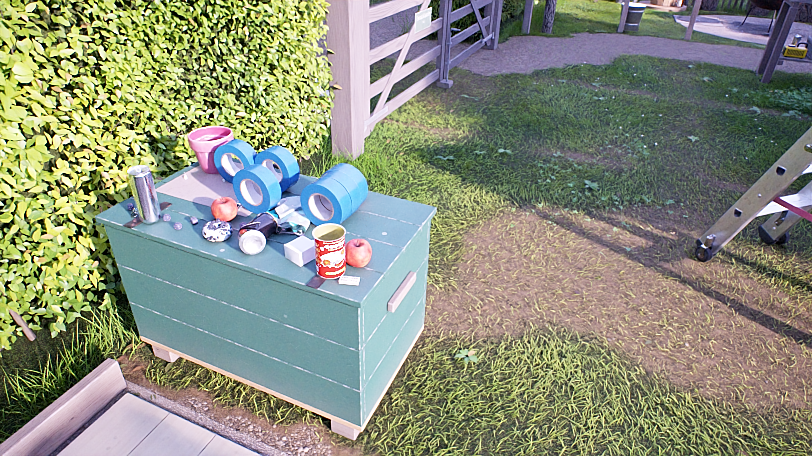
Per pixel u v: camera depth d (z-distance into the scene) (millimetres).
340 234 1278
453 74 4790
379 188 2869
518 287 2142
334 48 2836
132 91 1880
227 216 1457
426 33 3851
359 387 1380
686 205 2801
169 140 2083
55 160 1738
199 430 1511
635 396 1699
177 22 1985
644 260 2355
